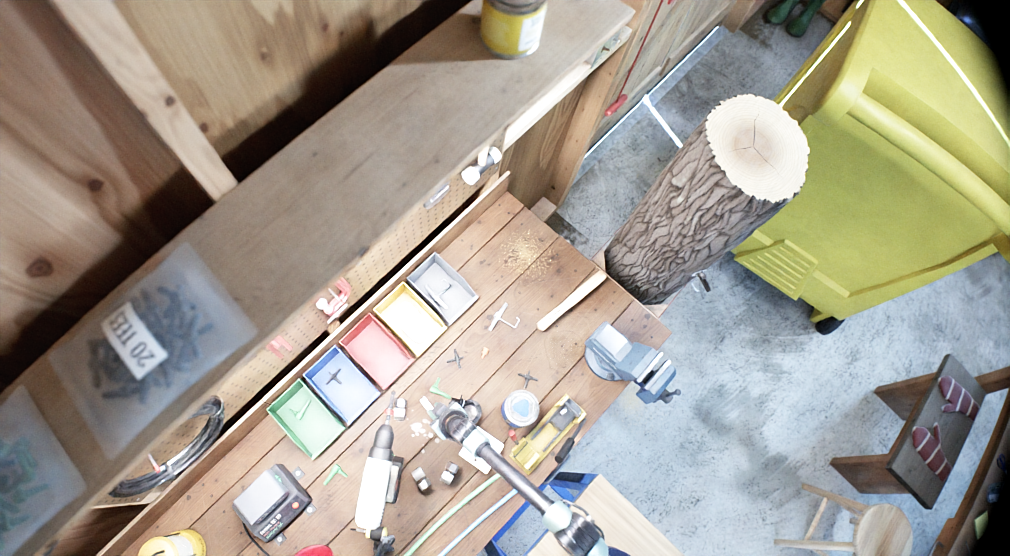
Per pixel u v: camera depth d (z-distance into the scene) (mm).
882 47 1293
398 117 709
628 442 2208
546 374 1419
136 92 475
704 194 1091
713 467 2162
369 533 1272
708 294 2418
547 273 1515
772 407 2237
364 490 1094
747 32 2948
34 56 453
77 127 543
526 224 1568
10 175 516
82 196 610
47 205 579
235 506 1254
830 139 1544
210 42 600
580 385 1408
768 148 1014
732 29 2931
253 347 607
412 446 1364
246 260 644
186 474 1254
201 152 595
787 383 2270
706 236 1180
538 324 1427
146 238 748
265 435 1380
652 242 1363
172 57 575
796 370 2288
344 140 698
